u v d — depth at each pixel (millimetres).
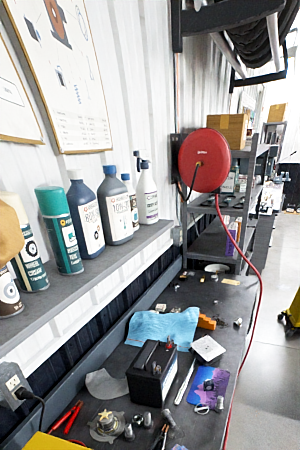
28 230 574
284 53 2277
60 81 758
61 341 918
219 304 1580
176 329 1329
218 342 1289
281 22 1792
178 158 1503
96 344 1114
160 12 1255
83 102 829
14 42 690
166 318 1305
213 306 1561
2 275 511
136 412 962
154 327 1288
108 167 793
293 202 7032
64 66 771
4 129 632
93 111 869
